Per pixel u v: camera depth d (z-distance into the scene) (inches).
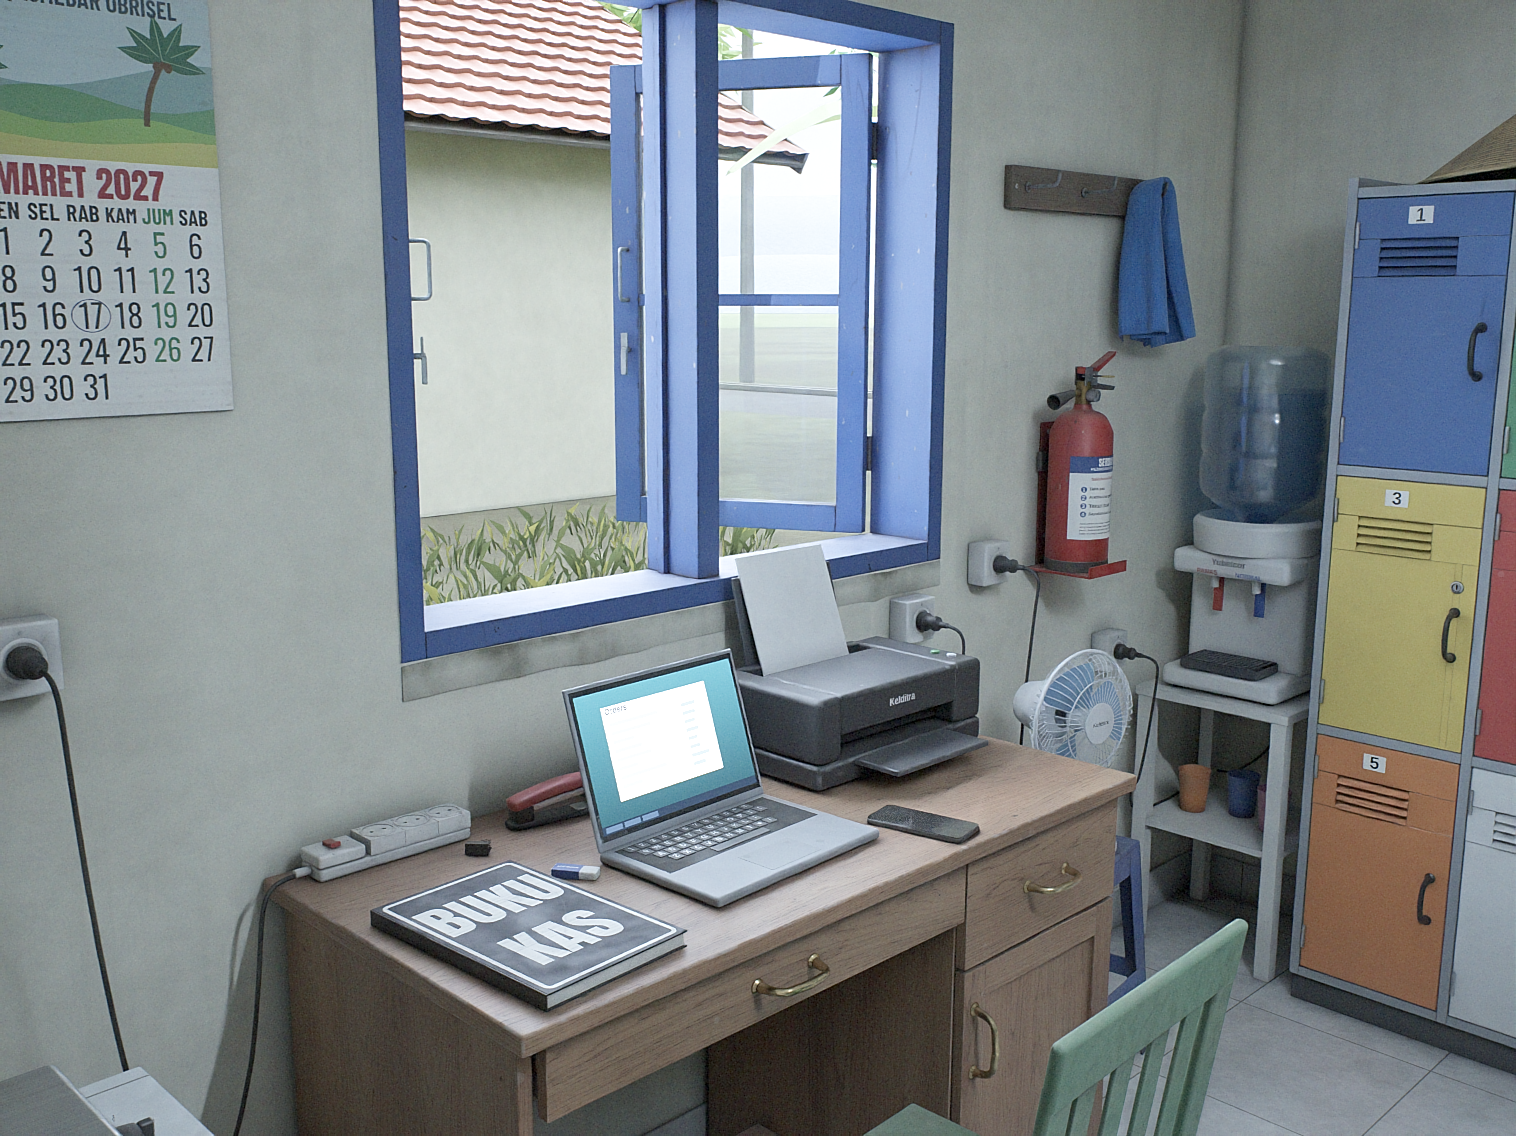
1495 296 104.87
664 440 94.51
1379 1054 114.31
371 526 75.97
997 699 118.90
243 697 72.18
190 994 72.26
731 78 109.18
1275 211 132.74
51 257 62.92
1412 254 108.58
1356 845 117.63
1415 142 123.23
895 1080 86.23
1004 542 113.65
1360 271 111.57
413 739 79.57
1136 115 122.01
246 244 69.21
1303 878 121.31
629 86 111.69
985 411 112.55
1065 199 114.91
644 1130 96.39
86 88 63.03
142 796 69.19
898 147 106.78
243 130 68.37
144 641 68.28
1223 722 143.10
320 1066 73.80
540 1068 60.55
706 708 83.16
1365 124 126.01
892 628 107.34
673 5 89.04
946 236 106.26
